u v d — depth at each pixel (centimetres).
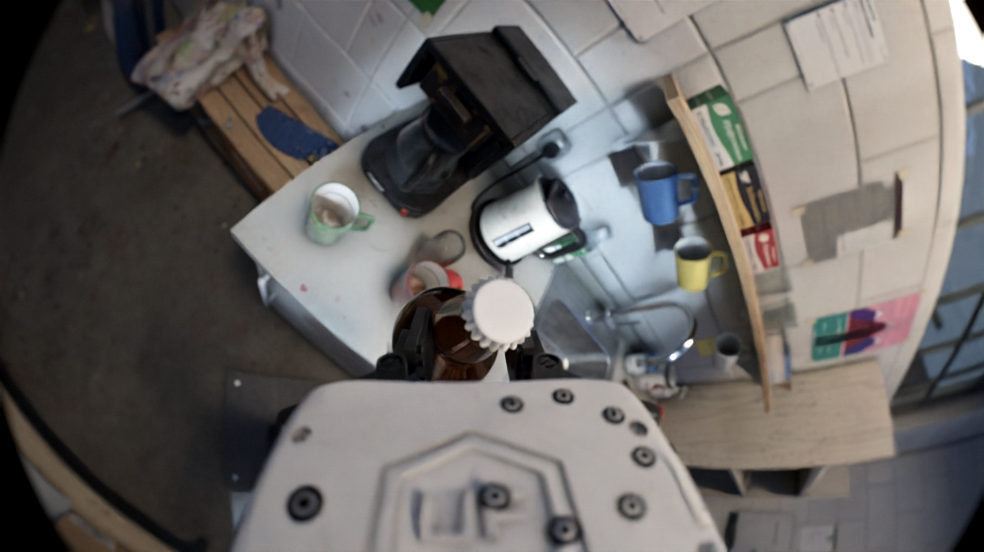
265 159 74.8
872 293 50.2
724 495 122.2
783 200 52.4
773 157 47.7
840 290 56.5
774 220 56.8
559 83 49.5
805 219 51.7
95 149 46.0
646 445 5.9
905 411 73.2
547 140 65.8
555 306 90.8
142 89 59.7
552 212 57.1
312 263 44.3
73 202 39.2
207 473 63.3
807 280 61.1
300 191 44.8
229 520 61.3
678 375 119.7
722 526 155.8
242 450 76.1
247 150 70.6
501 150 38.8
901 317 46.6
